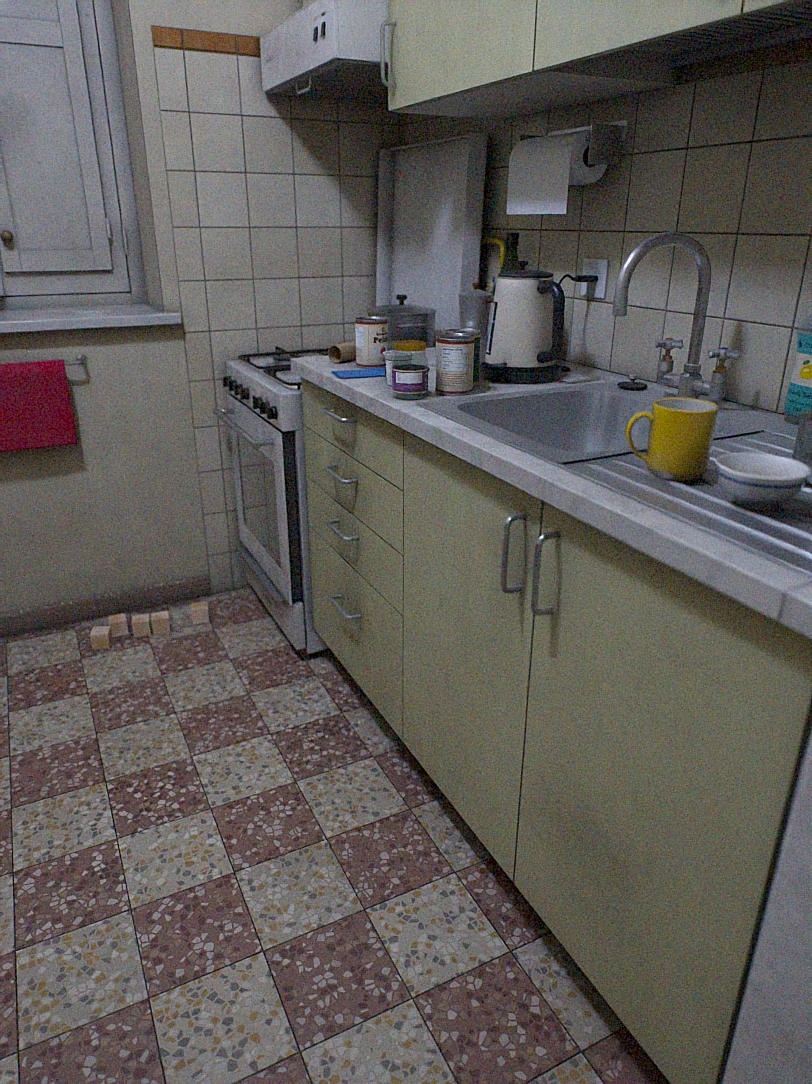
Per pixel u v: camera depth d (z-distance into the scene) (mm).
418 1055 1195
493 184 2016
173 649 2322
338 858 1563
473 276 2063
